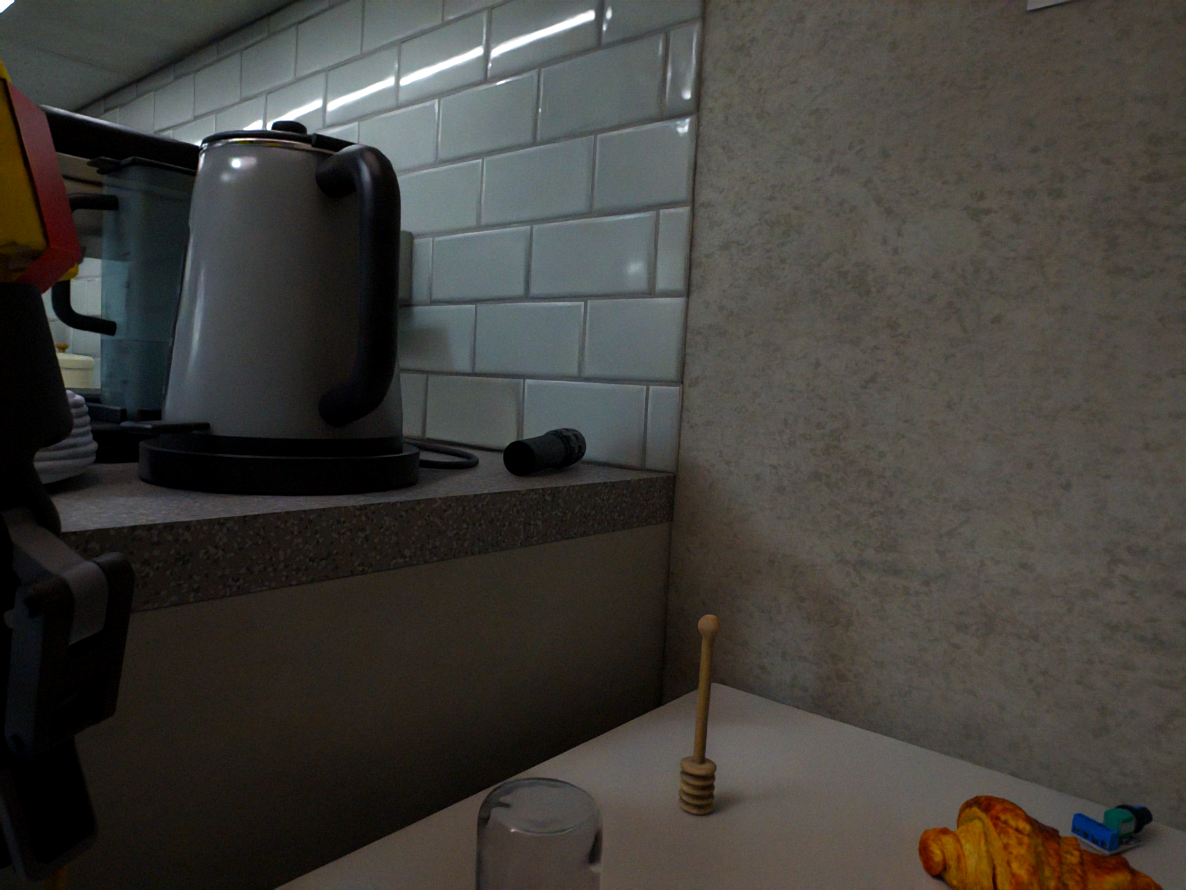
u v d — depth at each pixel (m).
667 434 0.701
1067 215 0.507
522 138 0.808
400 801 0.495
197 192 0.500
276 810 0.430
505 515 0.545
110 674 0.227
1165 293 0.476
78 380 1.394
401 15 0.929
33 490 0.218
